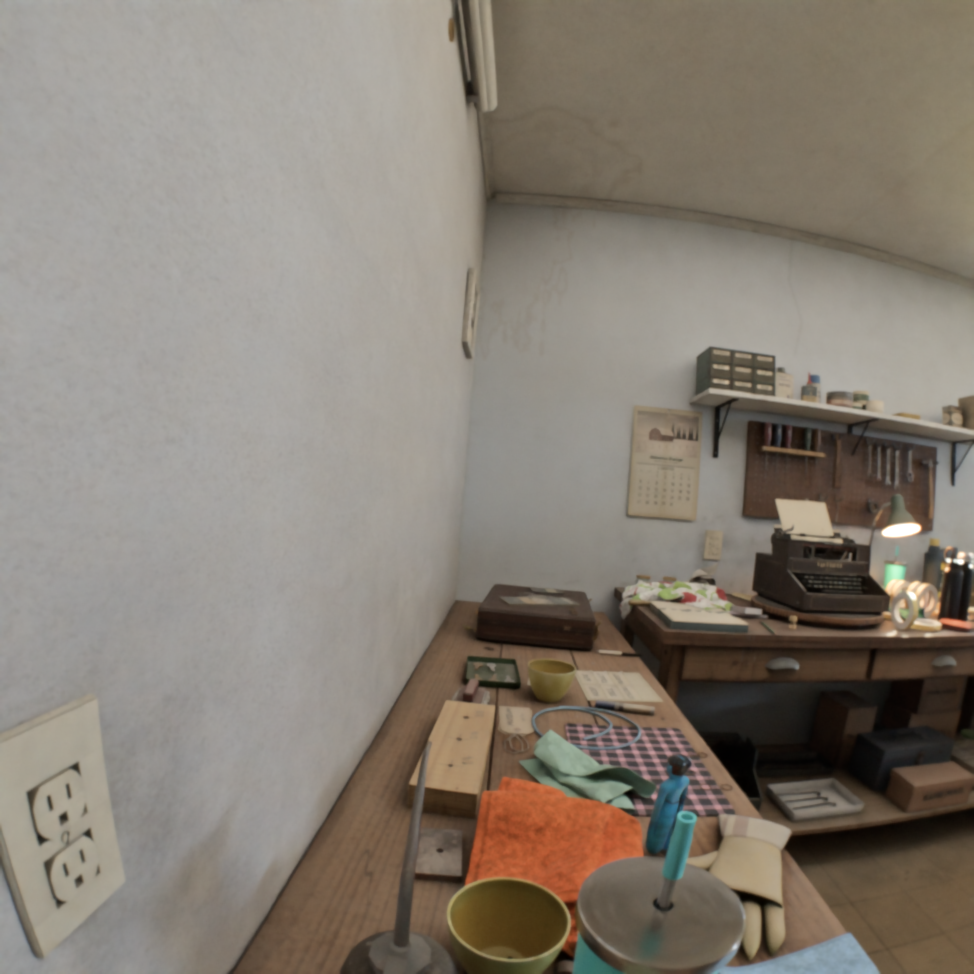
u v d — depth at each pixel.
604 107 1.361
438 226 1.006
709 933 0.213
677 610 1.437
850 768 1.596
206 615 0.319
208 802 0.314
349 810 0.587
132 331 0.225
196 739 0.304
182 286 0.259
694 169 1.606
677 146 1.494
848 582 1.420
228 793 0.343
